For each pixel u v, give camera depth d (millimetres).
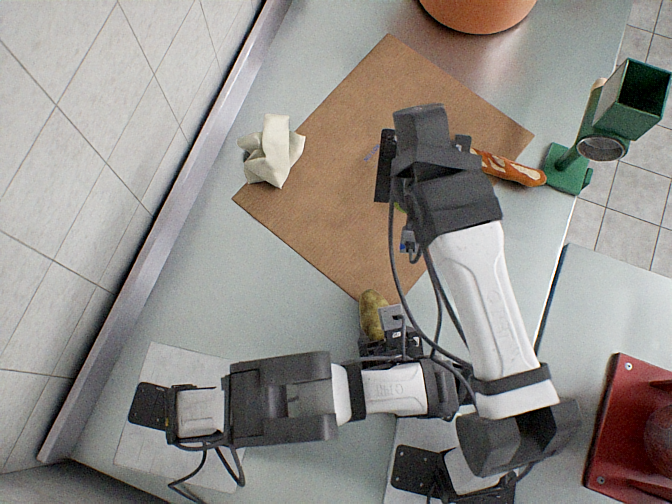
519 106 1128
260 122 1119
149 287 1010
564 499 927
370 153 1095
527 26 1180
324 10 1192
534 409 545
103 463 944
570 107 1127
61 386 883
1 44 518
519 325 526
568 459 944
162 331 1005
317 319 1010
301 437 565
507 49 1164
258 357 992
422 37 1173
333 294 1023
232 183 1083
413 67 1148
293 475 938
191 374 967
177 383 963
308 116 1118
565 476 937
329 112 1120
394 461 921
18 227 638
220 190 1079
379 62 1152
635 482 896
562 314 1012
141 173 880
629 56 2198
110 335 922
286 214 1061
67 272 776
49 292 750
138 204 909
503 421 502
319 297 1021
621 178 2057
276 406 601
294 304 1018
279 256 1043
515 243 1049
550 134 1111
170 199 978
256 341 999
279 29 1179
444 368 726
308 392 614
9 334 697
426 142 586
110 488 955
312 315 1012
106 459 945
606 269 1035
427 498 866
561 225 1058
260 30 1076
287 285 1027
